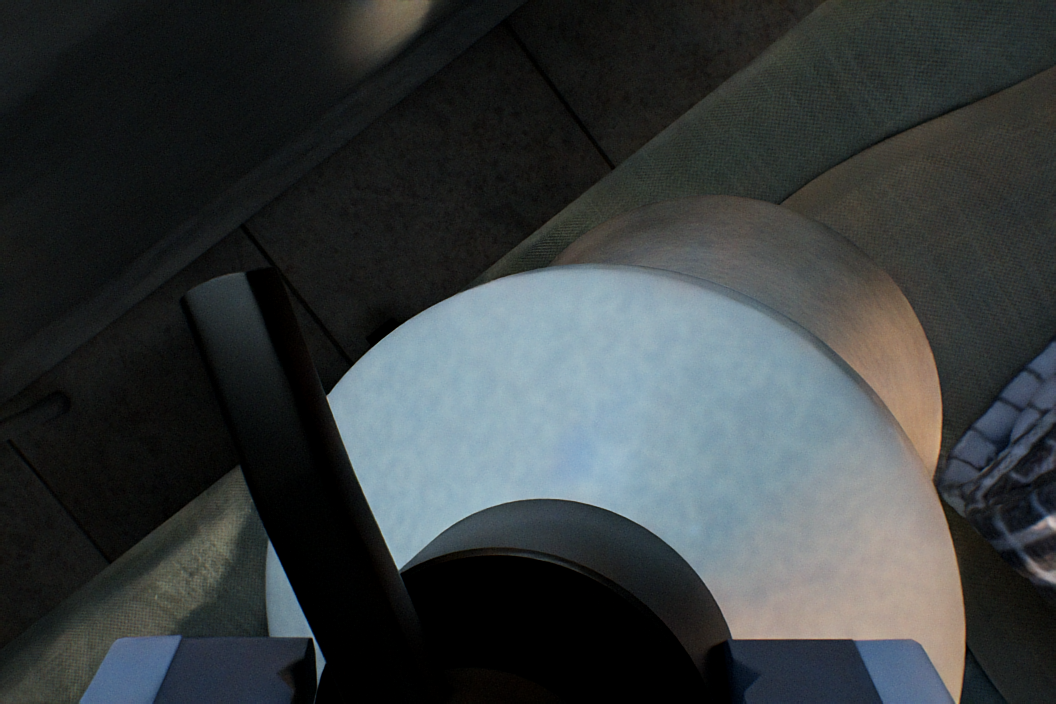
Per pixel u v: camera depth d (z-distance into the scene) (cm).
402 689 8.9
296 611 13.8
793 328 13.1
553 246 39.4
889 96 37.9
